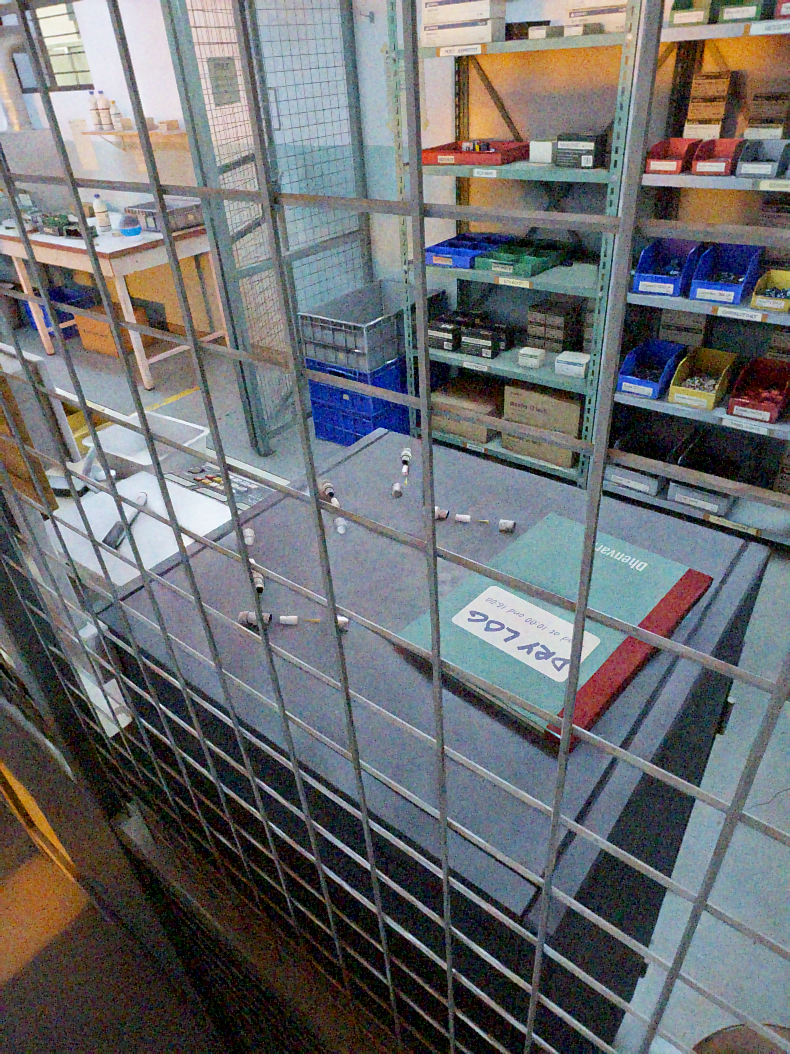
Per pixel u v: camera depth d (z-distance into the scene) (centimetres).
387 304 348.0
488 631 57.7
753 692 195.1
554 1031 51.2
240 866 75.8
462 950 47.5
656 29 11.1
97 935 151.2
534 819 44.7
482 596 61.4
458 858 42.9
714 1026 130.3
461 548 69.5
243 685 37.2
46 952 149.0
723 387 234.7
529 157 253.6
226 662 58.3
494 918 41.9
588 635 56.6
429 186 305.7
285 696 54.7
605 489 270.7
